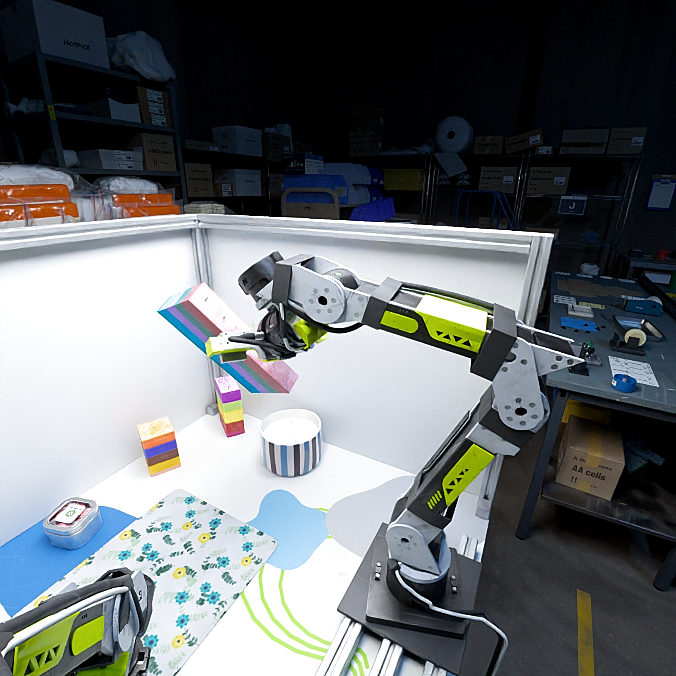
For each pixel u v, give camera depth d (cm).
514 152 401.3
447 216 508.6
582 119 401.7
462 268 66.3
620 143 348.9
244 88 419.3
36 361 66.6
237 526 72.4
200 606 57.8
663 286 282.7
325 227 74.1
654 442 188.9
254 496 80.0
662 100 363.2
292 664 50.7
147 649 35.8
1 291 59.8
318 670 47.7
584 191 423.3
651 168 386.2
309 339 45.6
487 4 407.1
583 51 380.9
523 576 152.1
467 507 77.8
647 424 204.1
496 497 193.3
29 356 65.4
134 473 85.6
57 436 72.4
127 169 245.9
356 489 82.4
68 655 22.6
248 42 409.7
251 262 89.3
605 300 240.1
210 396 109.3
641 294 256.0
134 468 87.1
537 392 36.9
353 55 496.7
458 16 424.5
